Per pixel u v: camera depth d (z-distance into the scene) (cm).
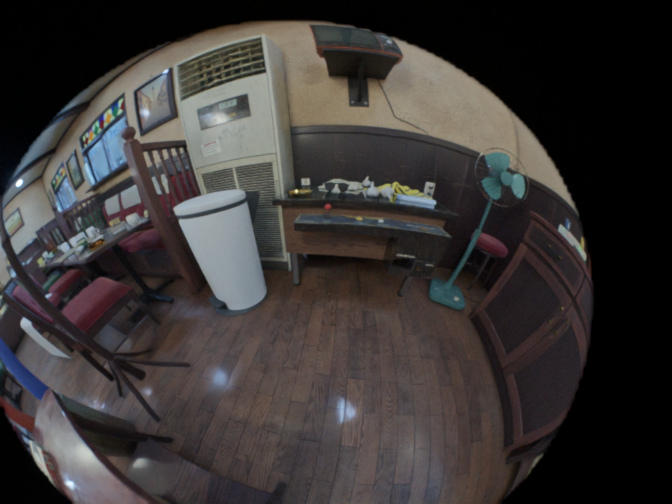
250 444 54.1
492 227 84.0
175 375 77.2
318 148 89.0
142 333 99.3
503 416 38.2
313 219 71.5
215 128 66.0
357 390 66.7
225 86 45.4
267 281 128.3
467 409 49.1
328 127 76.2
